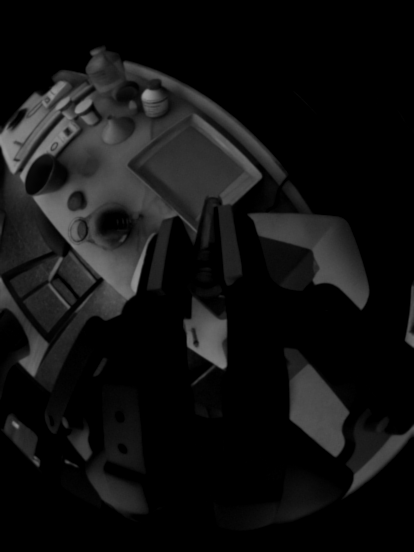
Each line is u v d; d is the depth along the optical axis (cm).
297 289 17.0
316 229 17.4
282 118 21.3
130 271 43.0
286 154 31.3
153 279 5.9
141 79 25.6
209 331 51.2
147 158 35.7
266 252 22.2
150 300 5.3
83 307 130.4
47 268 114.6
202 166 38.4
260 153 36.5
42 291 118.1
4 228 88.2
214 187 40.4
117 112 29.3
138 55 14.1
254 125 29.4
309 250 16.3
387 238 22.3
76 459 80.0
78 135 28.7
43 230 41.4
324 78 7.3
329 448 50.8
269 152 34.6
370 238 27.7
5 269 99.6
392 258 23.7
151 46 10.3
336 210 32.6
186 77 22.4
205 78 20.8
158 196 39.4
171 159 36.6
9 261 99.7
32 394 115.5
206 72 18.5
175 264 6.6
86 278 125.0
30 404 99.3
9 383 86.9
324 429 64.9
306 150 22.4
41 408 112.4
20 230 96.8
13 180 76.2
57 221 35.2
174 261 6.6
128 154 34.7
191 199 40.3
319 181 30.2
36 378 138.9
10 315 39.4
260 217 32.9
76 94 21.9
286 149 29.8
